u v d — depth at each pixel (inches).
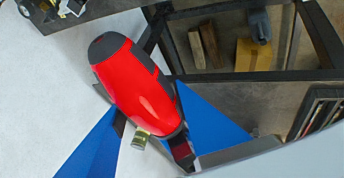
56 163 27.27
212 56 60.61
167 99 3.70
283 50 53.72
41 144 25.11
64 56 29.20
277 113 24.17
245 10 47.23
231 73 23.24
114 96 3.22
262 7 42.07
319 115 21.94
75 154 2.78
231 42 57.12
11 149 20.78
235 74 22.90
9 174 19.90
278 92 20.74
